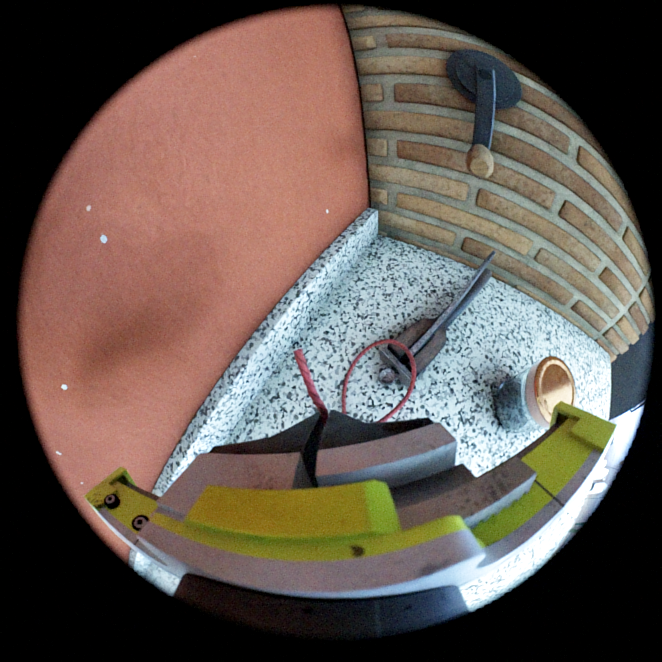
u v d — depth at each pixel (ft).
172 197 0.298
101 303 0.238
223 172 0.369
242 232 0.516
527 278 0.768
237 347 0.692
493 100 0.236
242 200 0.461
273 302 0.772
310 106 0.424
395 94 0.456
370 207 1.106
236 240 0.512
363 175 0.886
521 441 0.503
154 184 0.246
